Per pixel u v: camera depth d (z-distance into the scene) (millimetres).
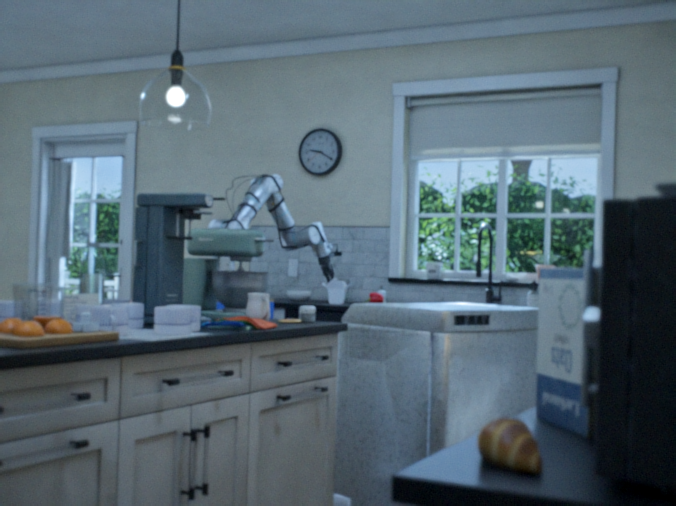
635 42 4907
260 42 5922
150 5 5144
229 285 3276
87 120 6708
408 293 5472
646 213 864
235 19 5384
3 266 7066
